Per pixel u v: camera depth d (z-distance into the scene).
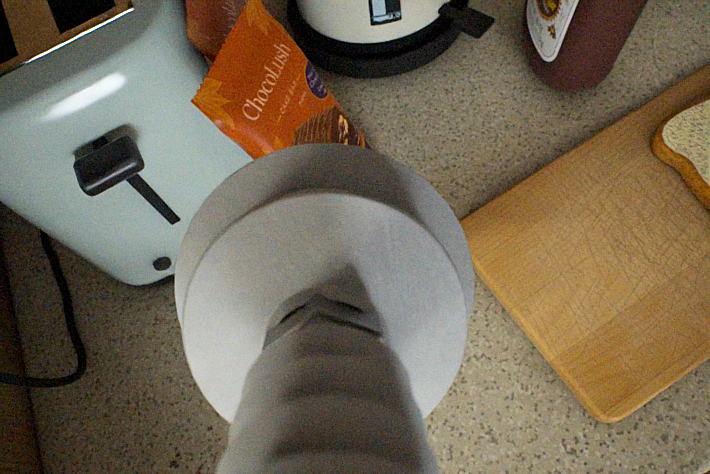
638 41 0.427
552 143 0.397
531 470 0.303
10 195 0.260
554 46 0.375
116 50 0.235
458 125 0.417
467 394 0.327
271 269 0.054
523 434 0.312
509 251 0.347
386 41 0.425
